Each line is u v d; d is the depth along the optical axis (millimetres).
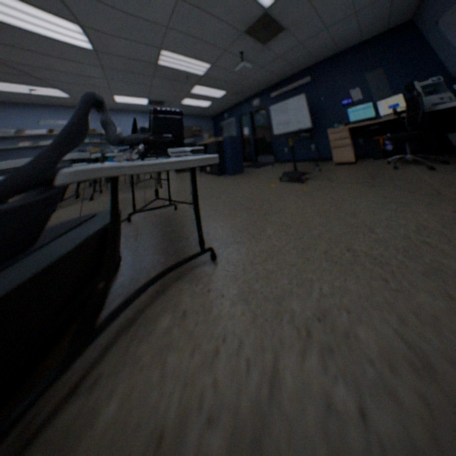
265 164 4253
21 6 1312
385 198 902
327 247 587
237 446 249
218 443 253
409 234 535
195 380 289
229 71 3571
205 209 1302
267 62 3380
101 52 1935
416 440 250
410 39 2018
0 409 357
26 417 334
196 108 6157
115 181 428
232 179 2671
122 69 2569
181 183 2614
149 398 292
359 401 262
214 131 7674
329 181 1694
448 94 1462
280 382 273
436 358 297
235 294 406
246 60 3188
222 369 290
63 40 1624
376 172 1578
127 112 4920
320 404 259
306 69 3797
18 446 315
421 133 1293
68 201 1573
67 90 2755
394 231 567
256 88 4884
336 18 2110
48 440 305
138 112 5254
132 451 269
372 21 2113
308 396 263
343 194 1207
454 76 1652
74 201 1535
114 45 1893
